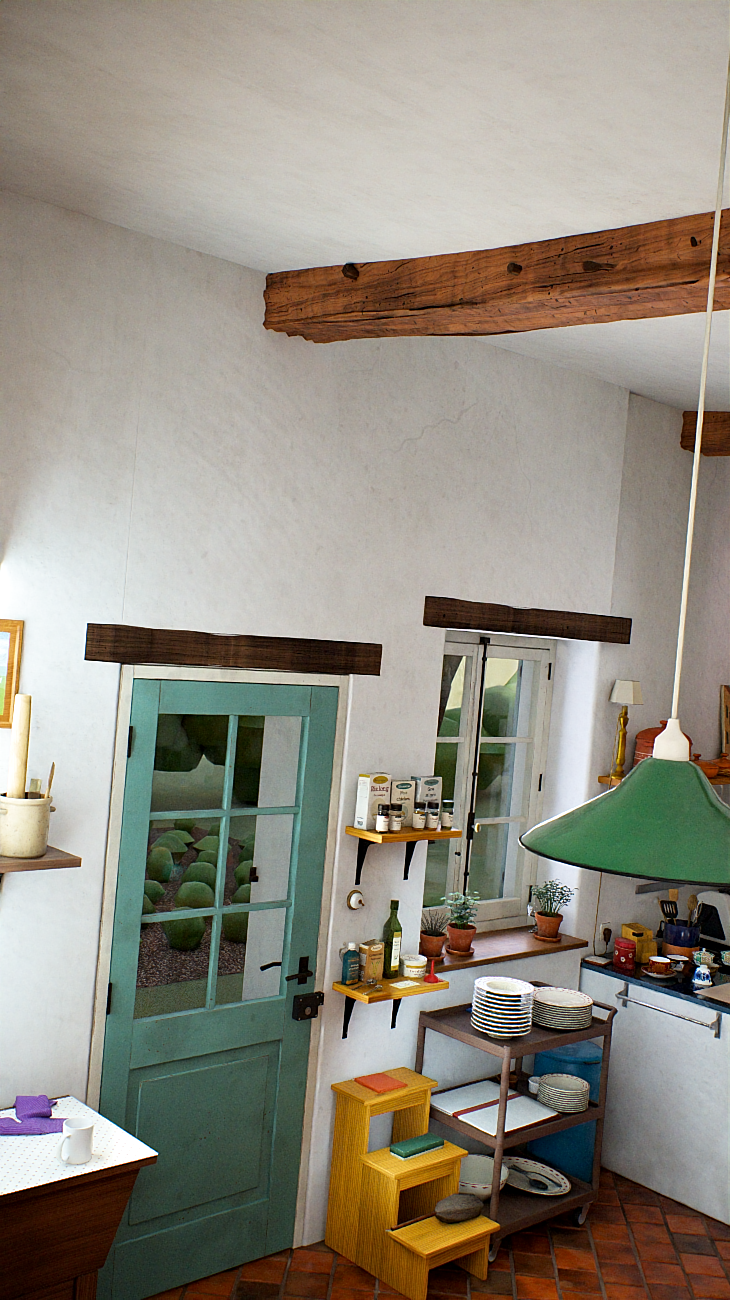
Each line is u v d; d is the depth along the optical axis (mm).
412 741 4834
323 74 2378
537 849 1404
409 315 3688
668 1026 5339
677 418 6002
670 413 5956
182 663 4094
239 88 2497
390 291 3745
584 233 3192
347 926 4670
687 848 1330
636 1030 5456
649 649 5970
